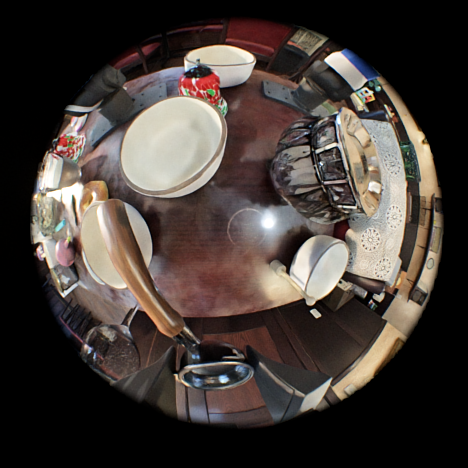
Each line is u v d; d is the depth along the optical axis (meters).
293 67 0.485
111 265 0.120
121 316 0.760
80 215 0.094
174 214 0.165
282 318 0.856
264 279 0.214
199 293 0.194
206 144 0.142
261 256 0.204
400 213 0.092
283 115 0.167
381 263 0.130
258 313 0.964
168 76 0.100
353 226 0.199
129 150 0.087
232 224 0.184
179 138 0.134
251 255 0.199
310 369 0.284
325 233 0.229
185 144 0.139
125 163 0.084
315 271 0.222
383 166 0.109
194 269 0.185
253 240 0.195
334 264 0.196
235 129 0.159
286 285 0.230
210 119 0.108
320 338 0.530
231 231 0.186
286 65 0.481
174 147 0.136
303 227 0.212
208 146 0.143
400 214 0.092
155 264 0.170
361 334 0.341
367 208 0.058
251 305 0.222
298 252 0.186
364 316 0.503
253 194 0.183
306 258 0.162
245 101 0.150
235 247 0.192
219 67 0.072
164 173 0.139
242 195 0.180
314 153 0.075
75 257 0.114
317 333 0.592
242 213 0.185
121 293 0.161
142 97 0.097
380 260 0.143
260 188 0.183
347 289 0.690
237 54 0.072
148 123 0.090
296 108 0.162
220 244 0.186
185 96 0.076
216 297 0.202
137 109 0.103
